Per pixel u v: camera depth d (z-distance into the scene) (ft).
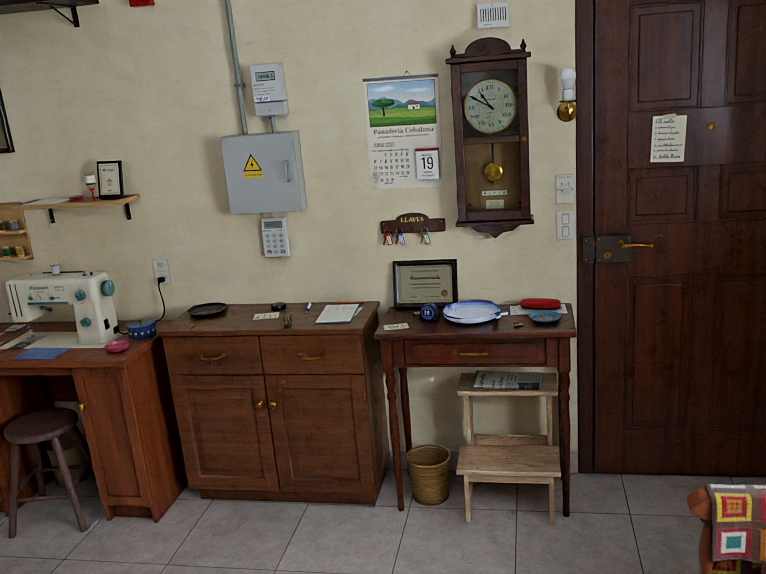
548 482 9.338
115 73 10.123
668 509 9.642
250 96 9.882
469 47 8.842
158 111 10.175
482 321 9.258
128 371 9.637
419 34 9.262
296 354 9.622
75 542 9.997
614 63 8.925
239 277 10.703
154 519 10.276
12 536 10.201
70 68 10.218
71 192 10.780
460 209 9.457
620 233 9.512
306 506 10.388
